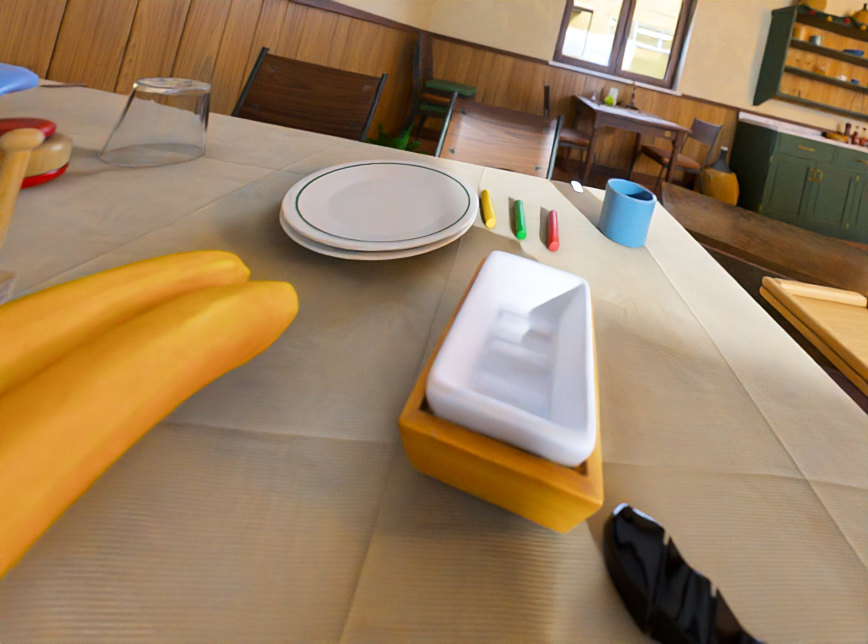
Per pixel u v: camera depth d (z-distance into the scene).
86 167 0.301
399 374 0.185
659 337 0.262
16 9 0.537
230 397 0.156
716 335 0.280
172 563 0.108
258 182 0.343
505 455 0.132
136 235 0.238
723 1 3.186
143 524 0.115
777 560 0.145
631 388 0.211
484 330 0.201
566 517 0.131
